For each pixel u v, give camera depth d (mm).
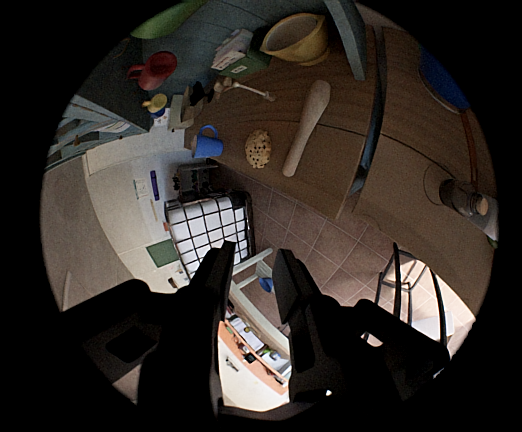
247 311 1009
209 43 118
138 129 389
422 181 93
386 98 86
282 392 1613
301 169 245
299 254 1486
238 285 1729
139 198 1729
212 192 2090
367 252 893
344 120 153
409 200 116
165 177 2008
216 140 407
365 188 168
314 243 1296
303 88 173
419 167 91
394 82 58
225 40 110
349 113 142
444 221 69
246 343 2964
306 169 237
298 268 55
